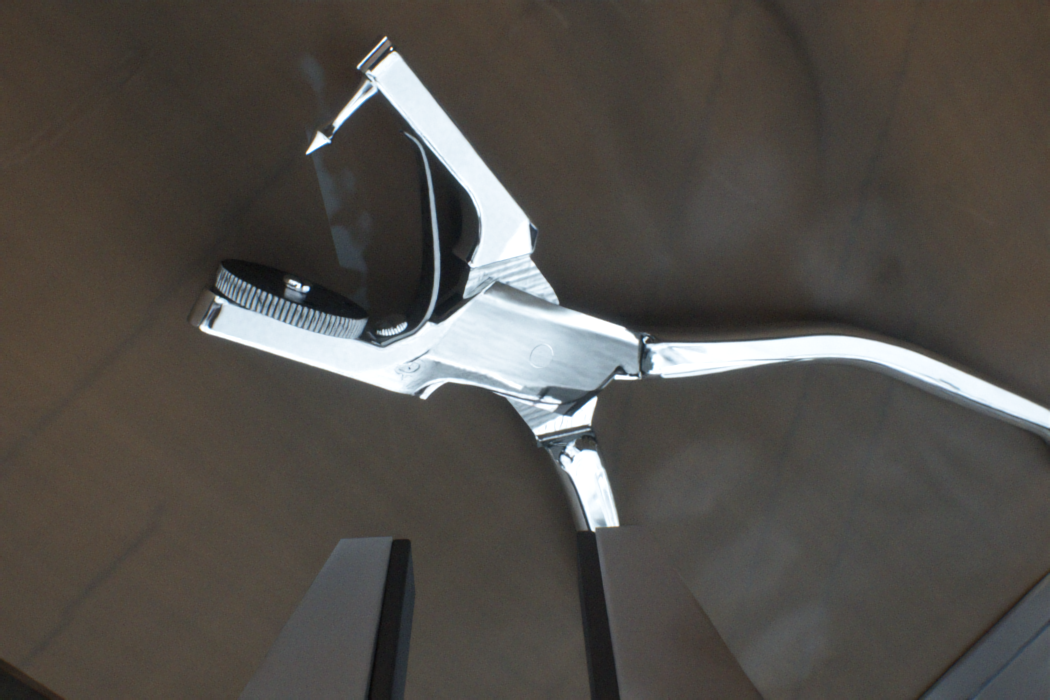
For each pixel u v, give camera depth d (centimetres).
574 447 18.8
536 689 21.2
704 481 21.2
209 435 17.7
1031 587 24.9
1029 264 22.5
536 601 20.7
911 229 21.3
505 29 17.6
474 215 17.0
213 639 18.7
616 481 20.6
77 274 16.4
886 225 21.1
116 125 16.1
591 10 18.0
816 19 19.4
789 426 21.6
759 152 19.8
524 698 21.1
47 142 15.8
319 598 11.8
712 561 21.8
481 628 20.4
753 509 21.8
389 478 19.0
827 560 22.8
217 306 15.8
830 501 22.4
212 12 16.1
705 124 19.3
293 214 17.3
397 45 17.1
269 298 15.4
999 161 21.6
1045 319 23.0
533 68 18.0
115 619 18.0
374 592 11.8
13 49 15.4
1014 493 24.0
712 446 21.1
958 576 24.1
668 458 20.8
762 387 21.1
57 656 17.8
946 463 23.2
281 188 17.1
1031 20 21.0
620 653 10.7
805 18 19.4
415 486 19.2
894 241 21.3
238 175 16.8
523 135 18.2
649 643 10.8
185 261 16.9
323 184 17.3
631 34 18.4
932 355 21.2
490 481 19.7
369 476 18.9
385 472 18.9
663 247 19.6
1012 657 25.1
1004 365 23.0
